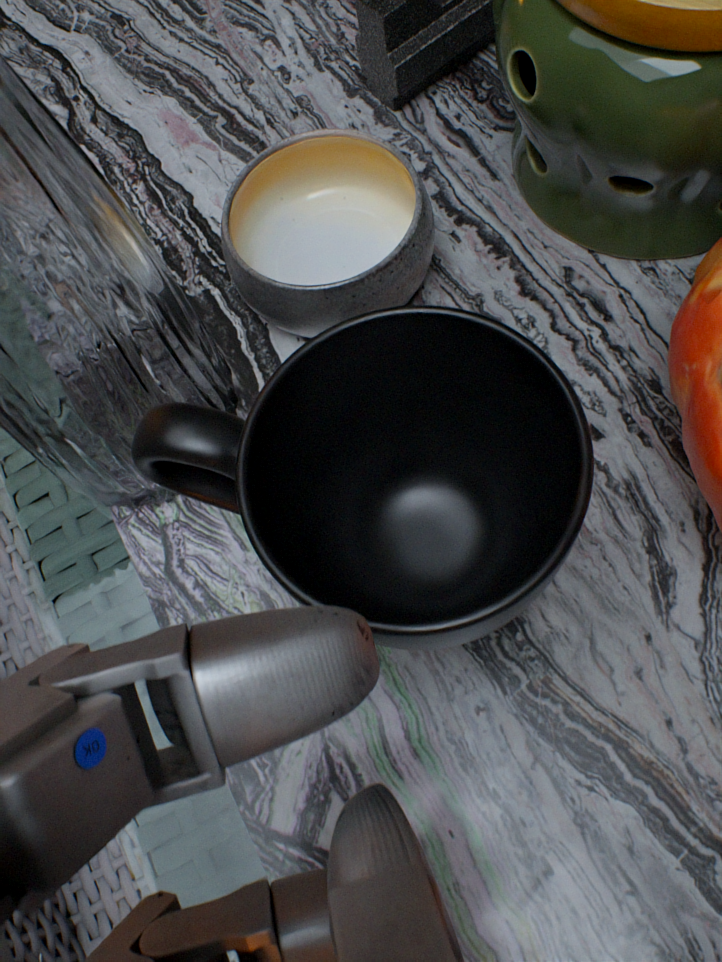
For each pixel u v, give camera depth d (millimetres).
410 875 113
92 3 430
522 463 262
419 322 233
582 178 302
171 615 299
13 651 631
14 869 118
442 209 348
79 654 147
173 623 298
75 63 415
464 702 273
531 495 261
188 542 308
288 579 206
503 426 260
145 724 142
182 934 151
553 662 274
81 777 121
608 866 249
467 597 271
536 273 330
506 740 267
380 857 119
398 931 104
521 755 265
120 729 128
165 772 143
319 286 293
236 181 316
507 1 271
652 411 302
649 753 259
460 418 270
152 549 310
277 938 150
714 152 260
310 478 265
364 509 287
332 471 274
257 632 141
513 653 277
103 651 143
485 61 376
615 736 263
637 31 237
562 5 250
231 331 341
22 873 117
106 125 395
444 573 280
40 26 430
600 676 270
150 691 148
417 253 302
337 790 269
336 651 141
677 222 307
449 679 277
